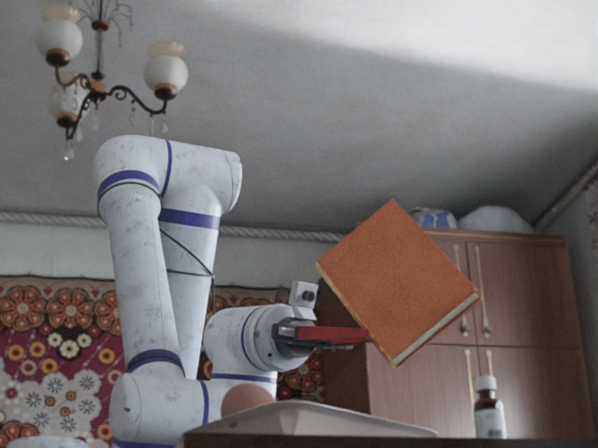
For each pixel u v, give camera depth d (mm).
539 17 3665
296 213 4913
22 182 4554
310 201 4814
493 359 4306
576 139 4414
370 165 4543
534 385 4299
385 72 3930
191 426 1679
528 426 4221
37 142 4269
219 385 1726
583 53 3866
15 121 4124
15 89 3930
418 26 3688
